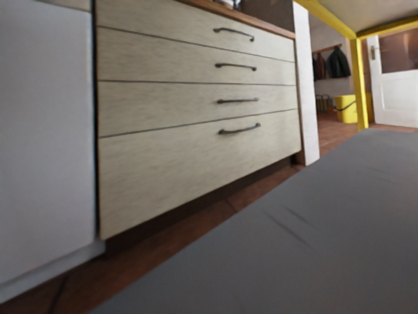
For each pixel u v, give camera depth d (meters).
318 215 0.140
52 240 0.260
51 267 0.300
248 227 0.130
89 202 0.290
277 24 0.855
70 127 0.282
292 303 0.082
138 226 0.368
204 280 0.094
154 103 0.367
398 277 0.091
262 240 0.118
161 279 0.095
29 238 0.246
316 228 0.126
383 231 0.121
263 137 0.584
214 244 0.117
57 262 0.305
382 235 0.118
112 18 0.330
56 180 0.267
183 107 0.408
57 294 0.276
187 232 0.391
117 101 0.325
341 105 1.729
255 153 0.553
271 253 0.108
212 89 0.465
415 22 0.493
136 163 0.337
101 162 0.303
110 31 0.326
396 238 0.115
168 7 0.403
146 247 0.356
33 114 0.257
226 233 0.126
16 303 0.265
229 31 0.521
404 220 0.130
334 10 0.439
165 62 0.389
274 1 0.857
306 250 0.109
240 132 0.519
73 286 0.286
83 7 0.302
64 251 0.267
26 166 0.249
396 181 0.186
